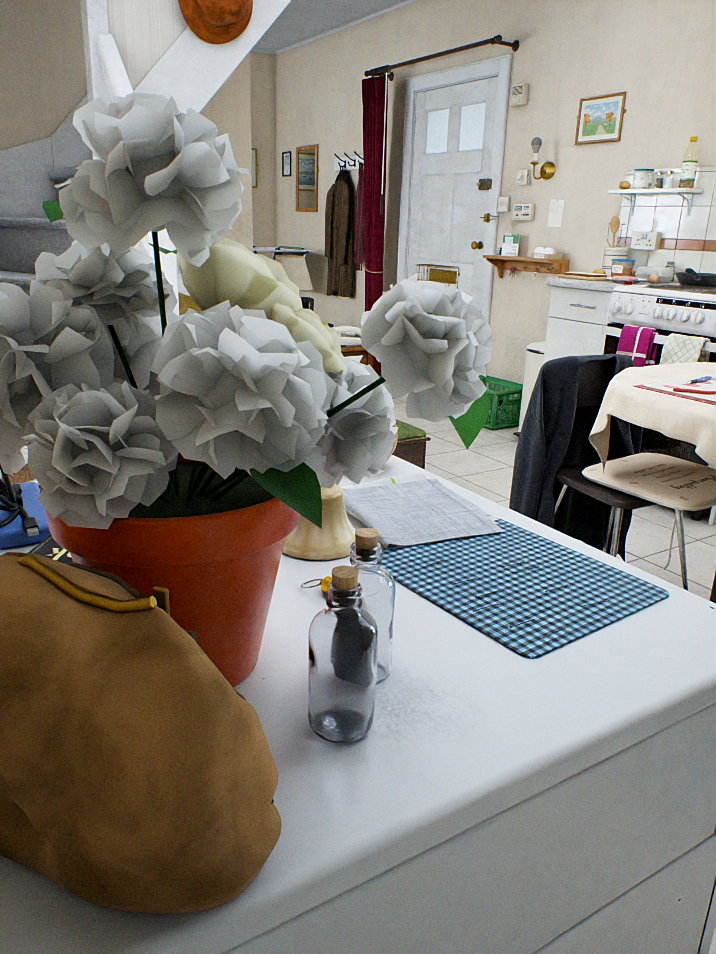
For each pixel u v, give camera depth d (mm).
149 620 302
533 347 4143
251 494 470
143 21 2371
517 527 740
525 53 4292
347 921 367
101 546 395
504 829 418
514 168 4495
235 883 309
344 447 428
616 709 465
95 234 384
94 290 408
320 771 405
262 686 477
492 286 4806
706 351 2937
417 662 509
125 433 368
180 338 348
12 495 685
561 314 3764
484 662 511
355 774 403
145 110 349
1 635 308
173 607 419
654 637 550
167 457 369
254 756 322
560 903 478
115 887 304
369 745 426
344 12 5398
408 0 5059
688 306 2989
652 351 3121
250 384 340
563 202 4219
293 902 340
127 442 367
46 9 2939
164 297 449
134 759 291
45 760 308
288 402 342
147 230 361
